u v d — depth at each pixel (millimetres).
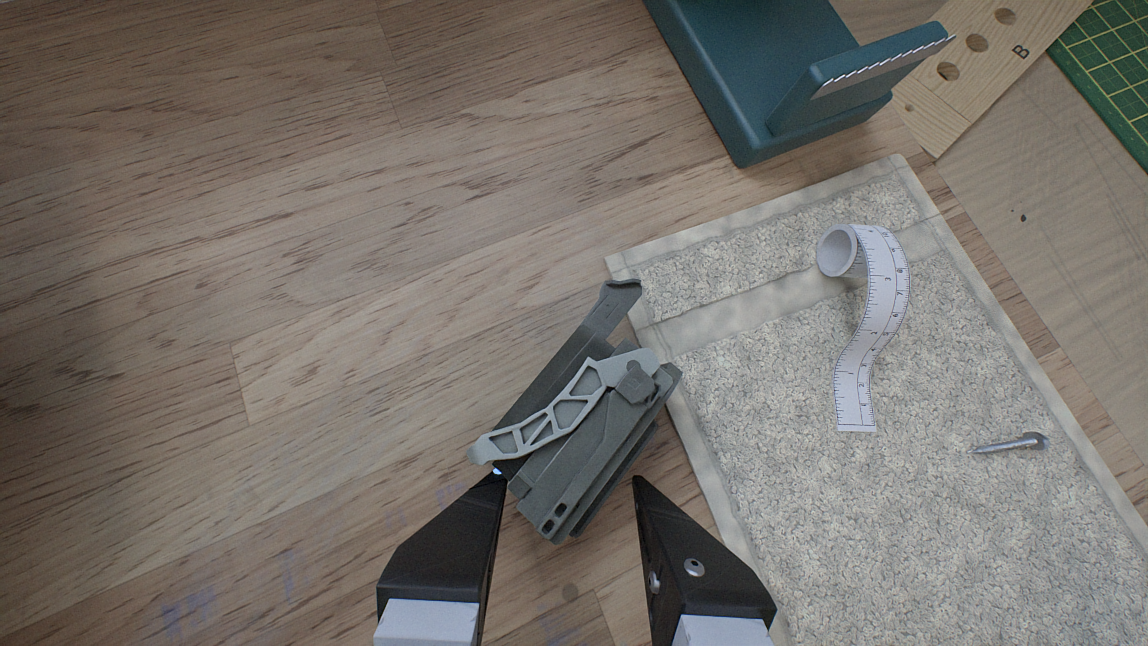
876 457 171
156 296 177
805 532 163
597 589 158
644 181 202
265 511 159
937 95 273
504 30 221
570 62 218
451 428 170
